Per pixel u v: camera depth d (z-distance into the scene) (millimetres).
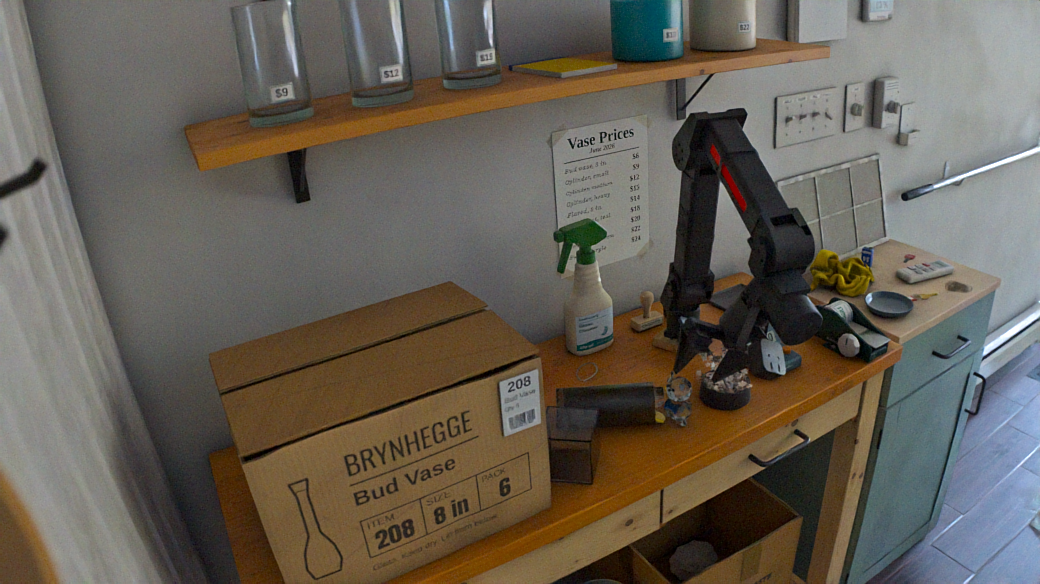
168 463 1092
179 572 881
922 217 1955
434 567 867
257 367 842
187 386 1071
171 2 884
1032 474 2077
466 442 838
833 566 1463
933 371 1497
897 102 1643
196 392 1082
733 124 1028
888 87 1640
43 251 663
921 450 1613
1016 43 1966
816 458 1656
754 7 1136
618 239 1404
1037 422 2314
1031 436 2251
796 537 1417
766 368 924
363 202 1123
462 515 877
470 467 854
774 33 1436
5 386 414
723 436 1064
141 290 989
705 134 1040
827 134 1611
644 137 1354
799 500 1745
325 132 812
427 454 813
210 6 912
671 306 1265
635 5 1043
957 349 1455
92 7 833
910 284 1552
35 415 484
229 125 892
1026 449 2193
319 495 758
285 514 746
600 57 1161
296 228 1082
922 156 1859
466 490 863
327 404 769
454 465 839
